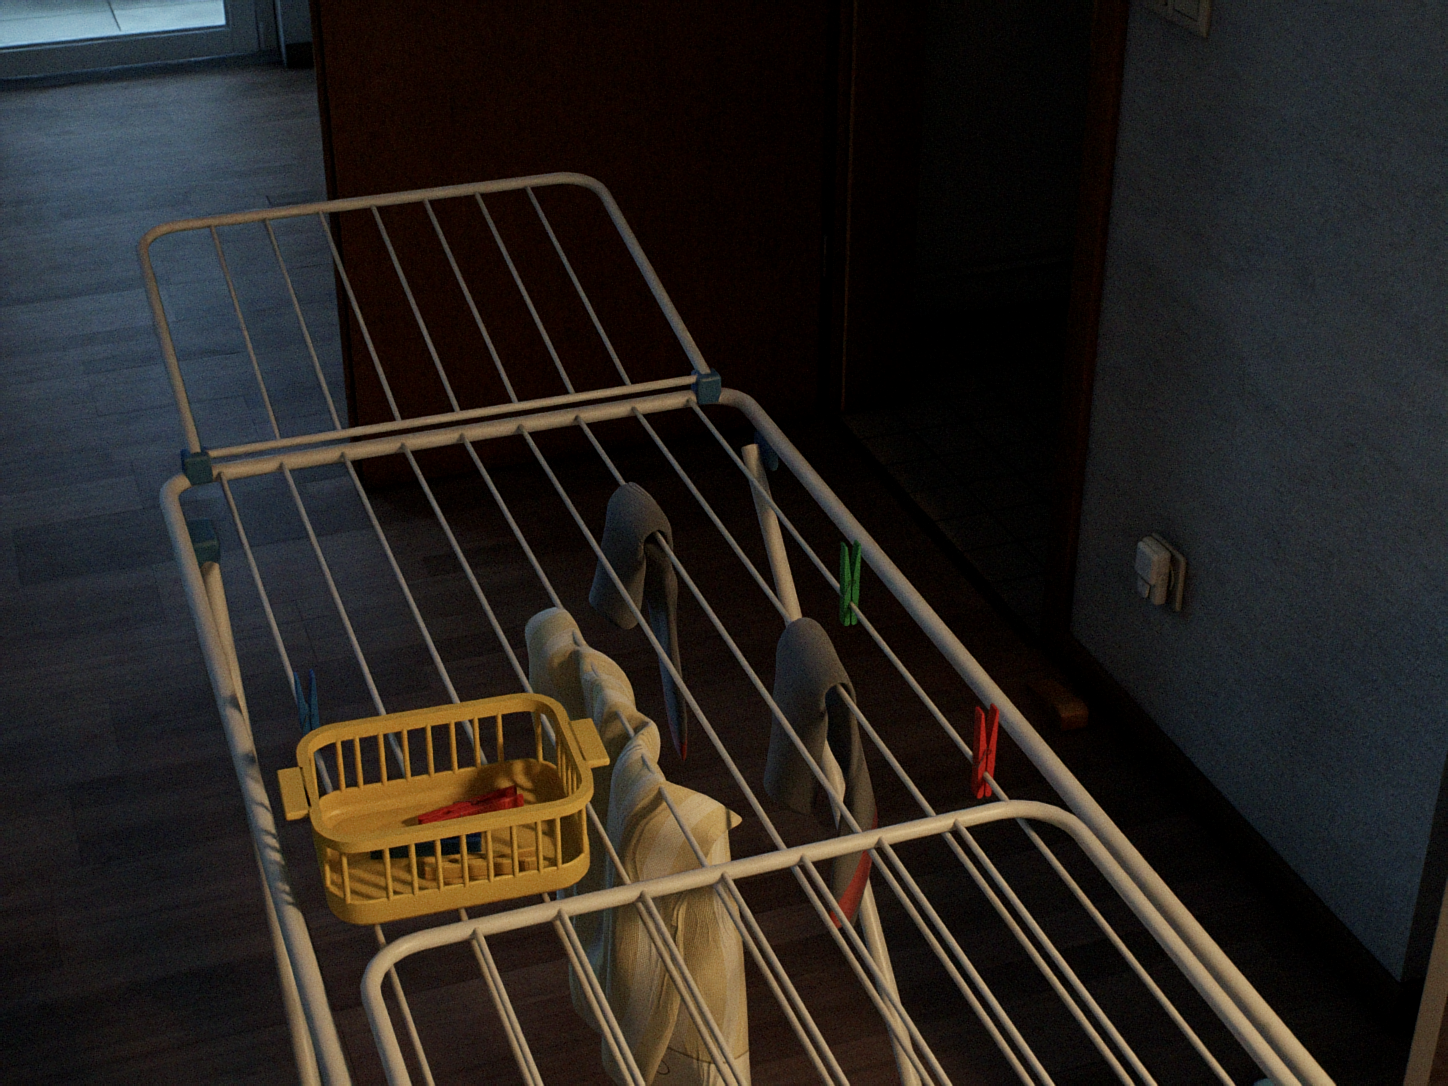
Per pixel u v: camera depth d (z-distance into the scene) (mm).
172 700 3187
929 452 3861
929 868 2843
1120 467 2995
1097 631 3146
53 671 3256
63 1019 2599
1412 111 2260
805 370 3918
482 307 3644
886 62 3685
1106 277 2942
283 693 3202
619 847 1524
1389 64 2283
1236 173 2595
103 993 2638
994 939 2720
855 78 3680
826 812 2948
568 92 3515
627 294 3724
